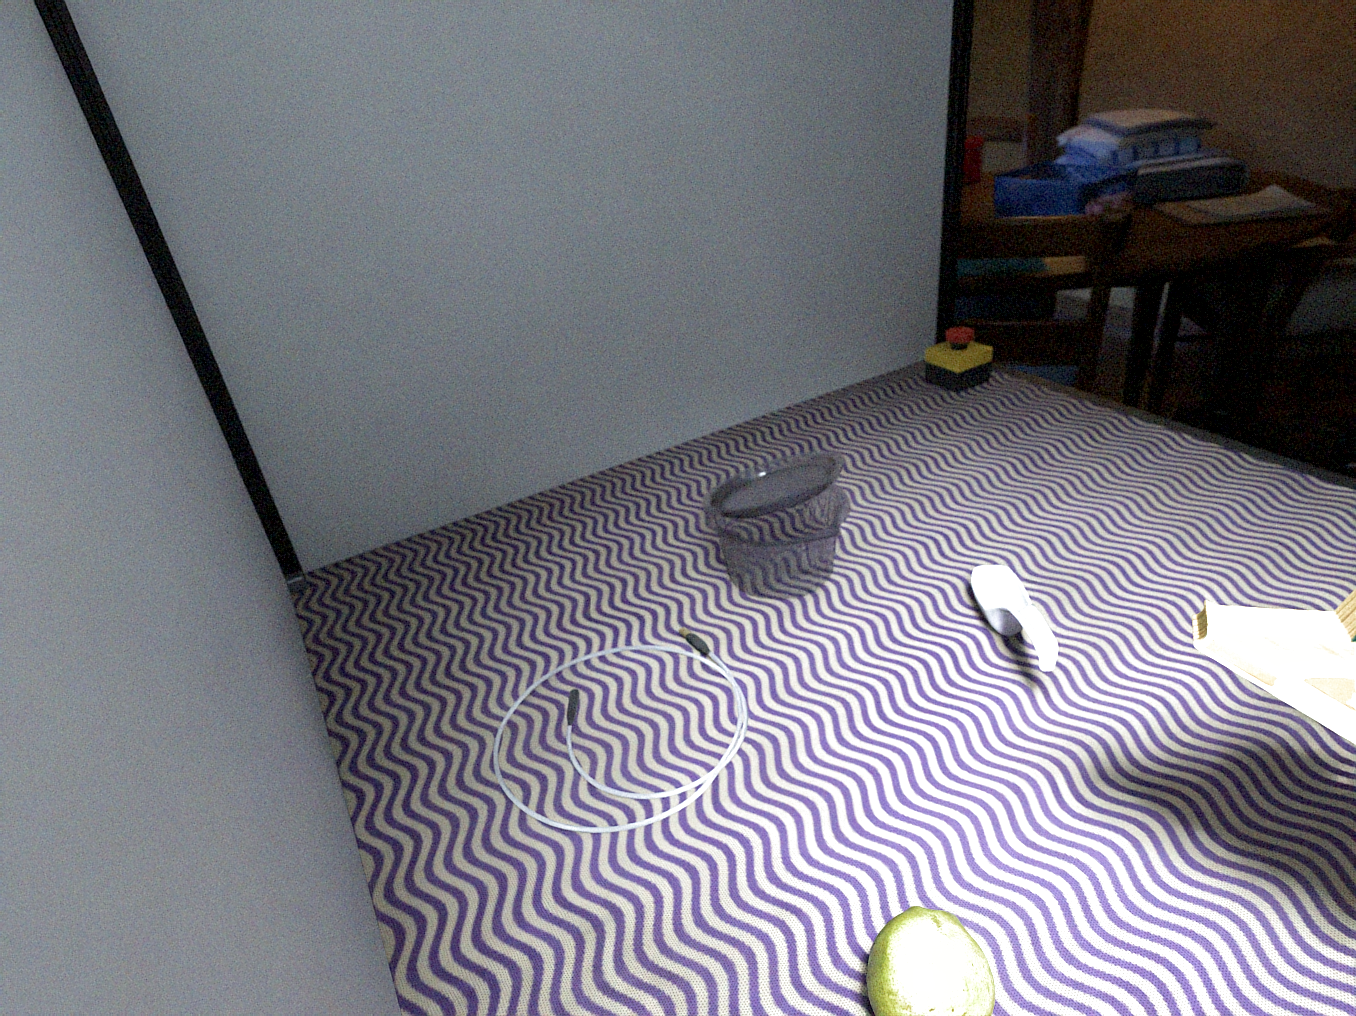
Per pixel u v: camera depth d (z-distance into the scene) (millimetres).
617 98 962
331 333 916
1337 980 492
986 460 1060
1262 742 641
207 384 860
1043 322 1729
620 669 794
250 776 340
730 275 1128
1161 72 3021
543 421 1081
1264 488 936
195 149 794
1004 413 1168
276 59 796
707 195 1065
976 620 798
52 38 703
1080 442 1073
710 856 608
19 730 151
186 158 793
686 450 1181
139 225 780
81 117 698
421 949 571
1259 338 2110
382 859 638
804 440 1166
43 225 354
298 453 950
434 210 916
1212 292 2331
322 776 593
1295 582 795
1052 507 951
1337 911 526
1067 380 1996
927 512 971
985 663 747
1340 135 2645
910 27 1109
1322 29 2595
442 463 1038
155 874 191
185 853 218
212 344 865
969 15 1124
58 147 492
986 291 2065
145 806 202
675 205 1049
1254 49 2760
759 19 1006
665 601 879
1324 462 1705
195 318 831
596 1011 522
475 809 669
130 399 399
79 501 245
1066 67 3235
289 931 305
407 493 1031
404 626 893
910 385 1287
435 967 559
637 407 1141
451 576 967
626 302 1070
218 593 438
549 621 872
